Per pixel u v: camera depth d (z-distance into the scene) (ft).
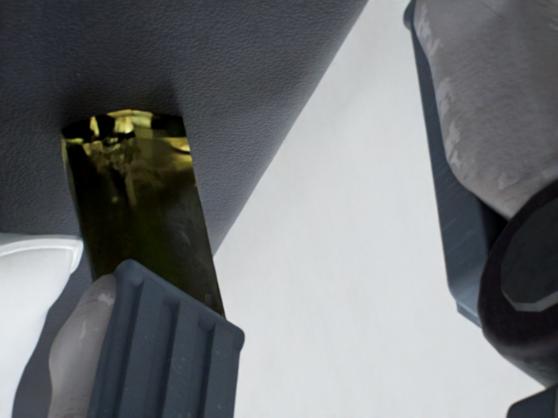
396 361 1.936
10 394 1.281
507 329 0.195
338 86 2.021
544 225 0.200
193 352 0.366
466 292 0.221
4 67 1.011
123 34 1.017
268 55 1.122
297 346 2.337
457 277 0.222
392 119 1.852
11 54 0.997
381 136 1.894
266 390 2.534
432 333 1.810
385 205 1.910
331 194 2.102
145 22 1.010
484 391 1.680
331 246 2.128
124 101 1.124
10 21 0.953
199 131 1.229
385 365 1.977
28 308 1.067
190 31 1.043
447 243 0.231
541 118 0.229
